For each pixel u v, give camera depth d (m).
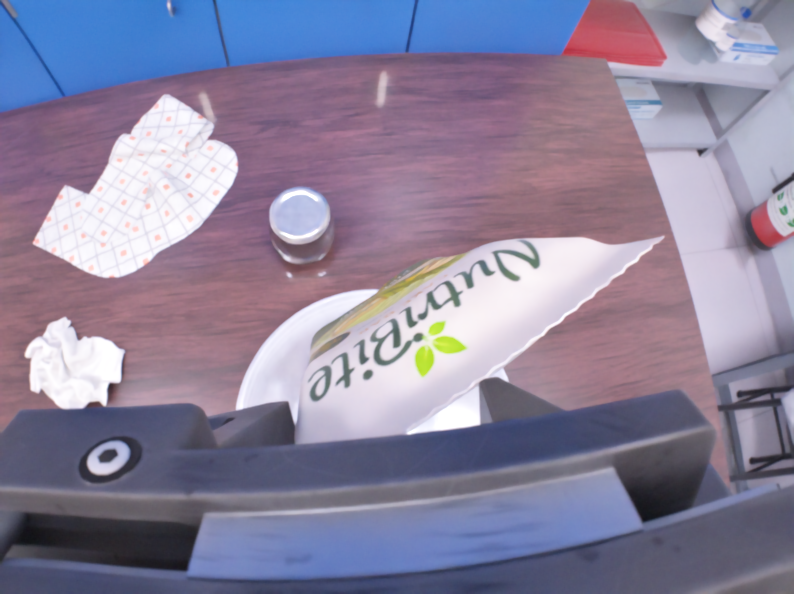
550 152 0.659
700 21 1.106
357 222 0.597
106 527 0.051
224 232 0.576
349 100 0.651
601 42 1.145
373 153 0.629
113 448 0.050
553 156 0.658
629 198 0.652
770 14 1.308
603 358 0.577
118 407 0.059
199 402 0.515
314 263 0.576
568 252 0.100
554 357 0.572
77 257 0.544
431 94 0.668
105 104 0.616
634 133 0.690
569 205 0.637
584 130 0.679
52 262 0.541
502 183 0.635
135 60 0.698
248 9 0.664
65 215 0.559
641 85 1.557
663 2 1.285
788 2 1.238
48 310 0.523
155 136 0.601
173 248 0.564
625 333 0.590
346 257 0.583
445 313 0.101
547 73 0.706
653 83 1.708
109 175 0.581
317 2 0.680
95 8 0.574
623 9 1.209
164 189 0.556
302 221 0.509
